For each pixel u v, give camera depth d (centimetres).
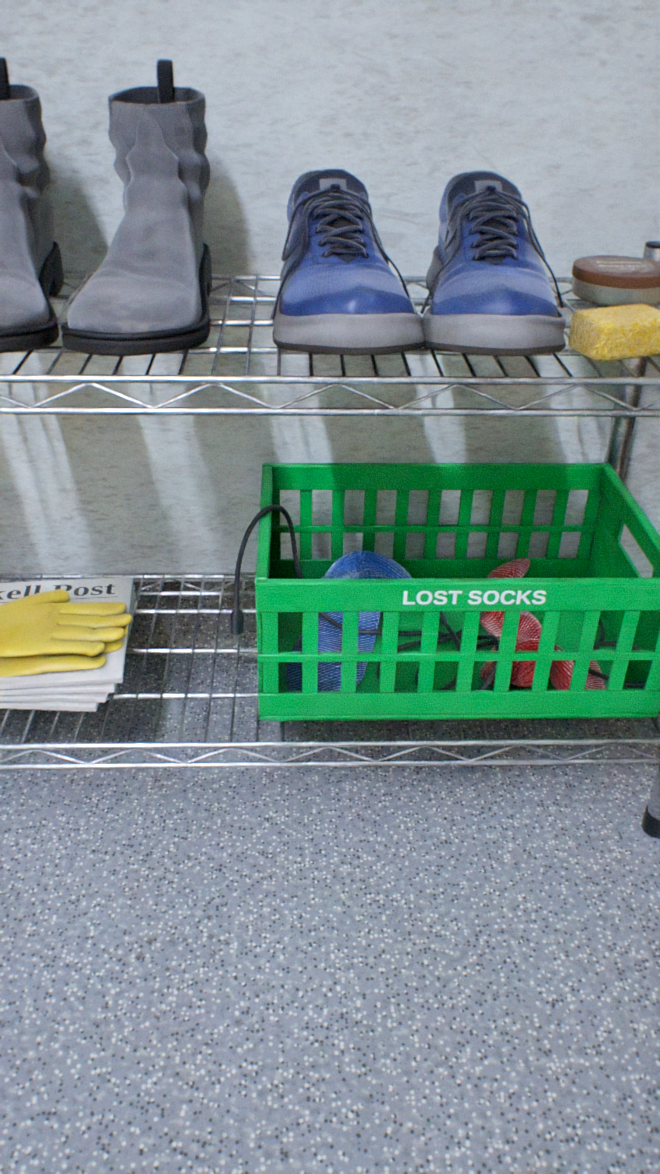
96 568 113.7
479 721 107.4
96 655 92.4
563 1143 67.5
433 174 91.2
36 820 93.4
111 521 110.3
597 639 98.4
